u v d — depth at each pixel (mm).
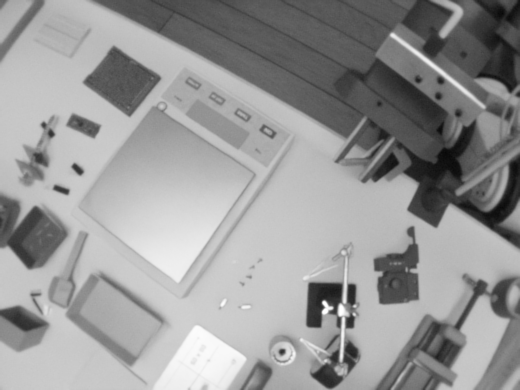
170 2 1448
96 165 558
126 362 480
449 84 298
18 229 511
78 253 525
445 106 311
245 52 1409
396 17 1445
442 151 1171
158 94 577
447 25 277
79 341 513
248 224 544
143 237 482
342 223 545
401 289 510
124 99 566
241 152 517
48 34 588
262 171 512
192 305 524
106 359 502
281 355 483
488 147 894
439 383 494
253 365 510
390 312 524
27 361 505
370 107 399
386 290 510
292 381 507
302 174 557
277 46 1414
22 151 561
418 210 542
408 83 382
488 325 519
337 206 550
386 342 516
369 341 517
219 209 489
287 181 555
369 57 1410
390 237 542
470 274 533
